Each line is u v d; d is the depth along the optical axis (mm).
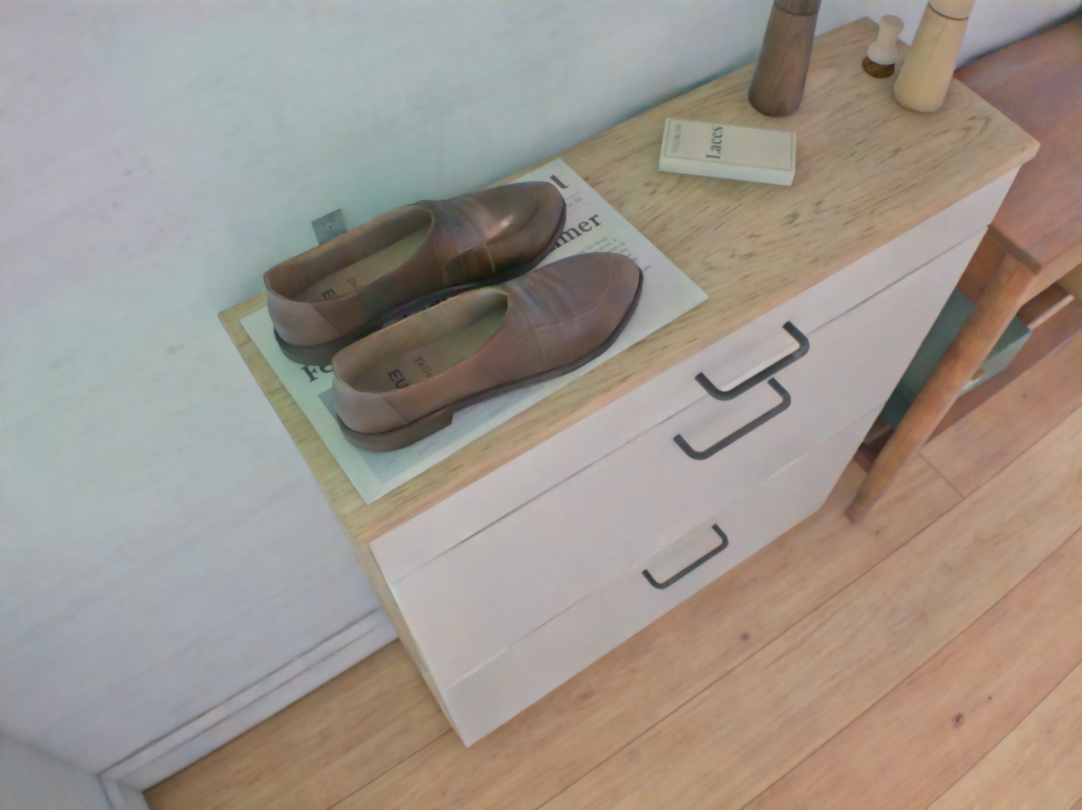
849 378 1112
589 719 1543
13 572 889
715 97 909
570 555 994
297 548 1202
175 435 887
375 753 1517
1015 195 1082
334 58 670
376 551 699
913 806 1450
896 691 1559
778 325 837
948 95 913
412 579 783
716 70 952
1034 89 1204
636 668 1589
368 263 755
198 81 617
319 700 1566
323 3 628
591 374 725
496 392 695
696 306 762
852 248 795
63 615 999
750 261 788
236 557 1128
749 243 800
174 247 715
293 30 631
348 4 641
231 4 586
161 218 687
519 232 758
